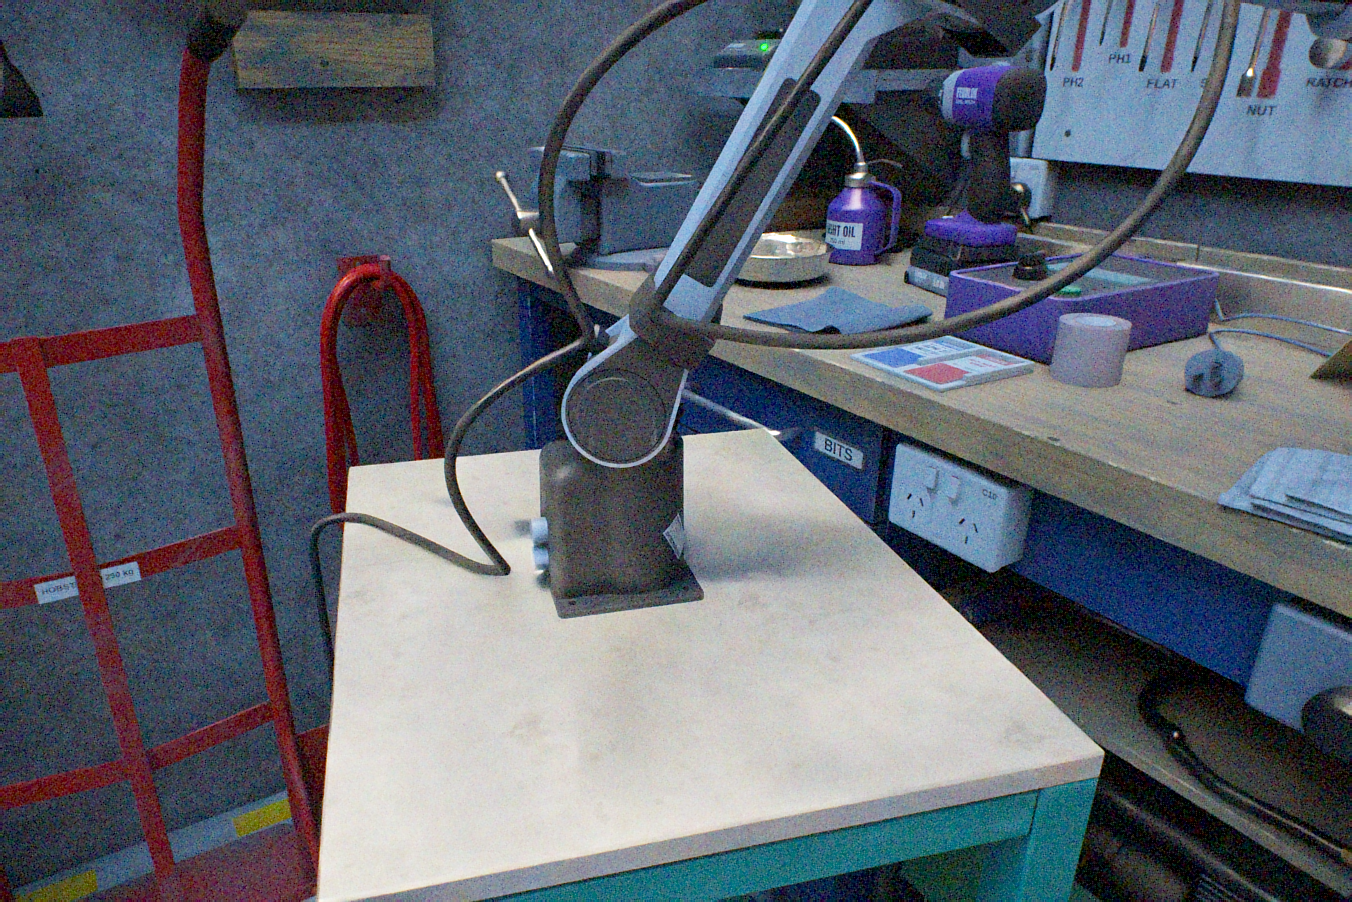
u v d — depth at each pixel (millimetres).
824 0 441
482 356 1540
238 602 1460
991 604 933
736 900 1025
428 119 1367
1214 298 926
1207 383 764
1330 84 979
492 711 475
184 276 1267
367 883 375
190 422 1333
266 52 1198
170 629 1418
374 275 1311
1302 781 734
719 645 528
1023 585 964
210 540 1124
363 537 649
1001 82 968
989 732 460
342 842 395
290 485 1442
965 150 1067
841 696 486
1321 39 940
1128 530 689
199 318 1038
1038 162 1275
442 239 1438
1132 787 1402
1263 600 617
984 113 996
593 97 1491
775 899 1237
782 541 643
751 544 639
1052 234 1297
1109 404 750
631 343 498
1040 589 958
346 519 669
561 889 397
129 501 1326
